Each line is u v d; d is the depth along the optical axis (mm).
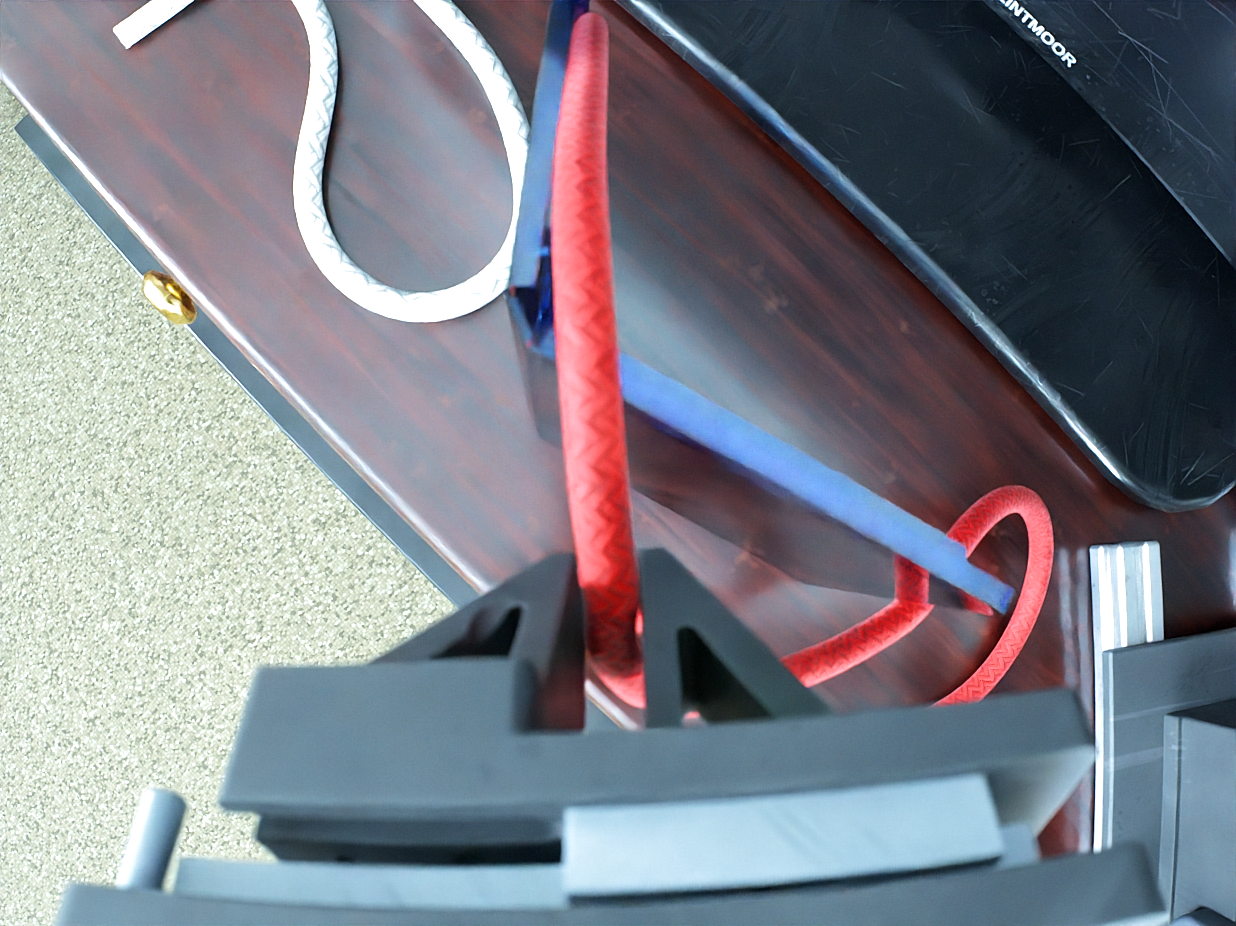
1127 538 297
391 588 872
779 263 295
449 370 281
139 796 822
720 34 286
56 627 832
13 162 879
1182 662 266
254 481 870
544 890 74
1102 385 285
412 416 278
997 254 287
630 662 133
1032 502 243
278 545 866
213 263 277
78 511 848
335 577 868
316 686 84
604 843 72
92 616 838
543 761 76
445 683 83
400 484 275
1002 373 299
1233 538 302
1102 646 284
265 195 281
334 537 872
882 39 292
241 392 878
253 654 851
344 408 276
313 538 870
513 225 280
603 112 143
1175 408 288
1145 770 261
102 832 812
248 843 828
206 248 278
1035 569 270
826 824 71
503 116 283
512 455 280
